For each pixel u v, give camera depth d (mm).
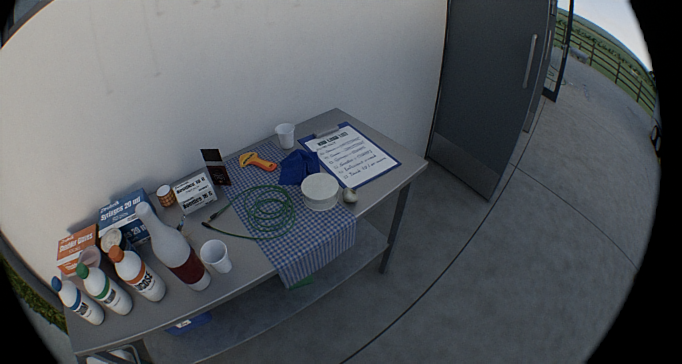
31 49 281
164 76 664
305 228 682
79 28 396
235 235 661
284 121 1049
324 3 886
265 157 927
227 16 700
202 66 733
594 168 1741
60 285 278
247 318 892
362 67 1176
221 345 773
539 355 637
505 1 1022
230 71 804
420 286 1262
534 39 934
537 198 1620
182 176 860
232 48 768
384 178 818
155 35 583
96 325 353
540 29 904
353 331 1091
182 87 721
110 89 556
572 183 1656
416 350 950
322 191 718
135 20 517
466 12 1302
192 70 717
